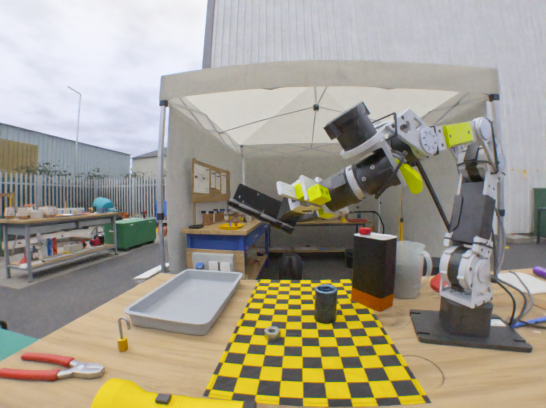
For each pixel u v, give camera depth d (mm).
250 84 1748
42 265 2584
